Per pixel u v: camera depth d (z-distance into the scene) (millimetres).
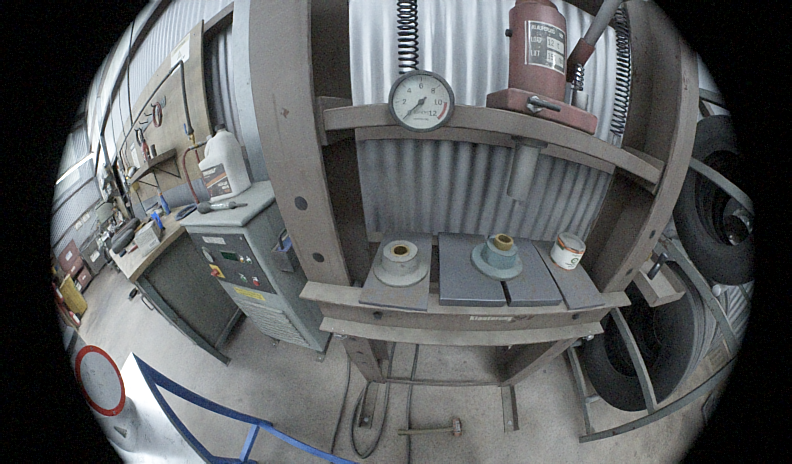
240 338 1045
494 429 668
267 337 1089
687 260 214
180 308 617
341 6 171
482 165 739
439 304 338
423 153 754
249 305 751
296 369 943
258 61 143
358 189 405
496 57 461
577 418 574
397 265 360
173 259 597
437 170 791
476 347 1071
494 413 739
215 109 605
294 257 626
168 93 382
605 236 381
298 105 188
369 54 508
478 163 746
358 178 390
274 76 160
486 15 360
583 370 799
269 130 207
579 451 407
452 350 1069
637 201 267
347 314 439
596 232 380
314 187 259
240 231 475
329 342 1103
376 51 505
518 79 179
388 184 853
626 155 163
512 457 521
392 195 873
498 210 862
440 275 372
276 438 589
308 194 266
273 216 590
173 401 484
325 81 269
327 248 327
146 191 829
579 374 713
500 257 350
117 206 1079
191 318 683
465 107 189
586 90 434
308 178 251
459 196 843
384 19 417
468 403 805
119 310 767
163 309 493
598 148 175
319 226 300
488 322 401
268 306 733
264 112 191
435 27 422
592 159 527
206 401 342
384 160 787
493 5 316
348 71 258
